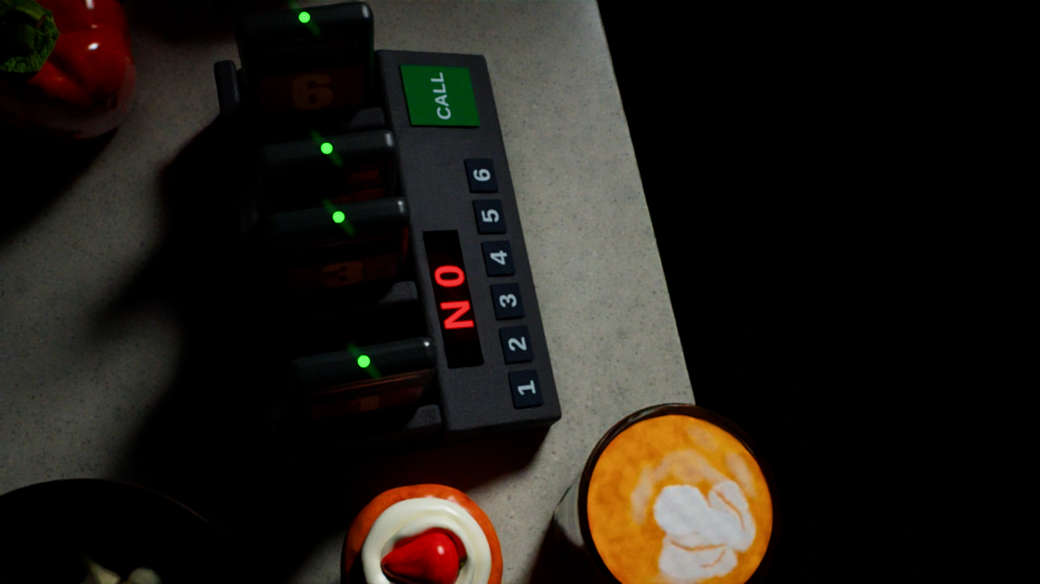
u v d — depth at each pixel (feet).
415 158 1.767
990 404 5.402
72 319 1.751
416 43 1.969
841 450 5.217
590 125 1.983
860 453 5.228
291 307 1.647
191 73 1.888
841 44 5.791
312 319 1.654
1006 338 5.509
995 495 5.285
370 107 1.785
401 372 1.405
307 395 1.408
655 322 1.908
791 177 5.542
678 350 1.901
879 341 5.398
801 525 5.050
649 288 1.922
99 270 1.777
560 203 1.935
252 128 1.708
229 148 1.688
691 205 5.414
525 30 2.011
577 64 2.010
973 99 5.839
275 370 1.613
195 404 1.749
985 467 5.313
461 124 1.822
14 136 1.810
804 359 5.304
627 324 1.899
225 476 1.728
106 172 1.820
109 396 1.730
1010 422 5.395
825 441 5.215
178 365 1.760
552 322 1.878
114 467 1.704
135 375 1.745
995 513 5.261
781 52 5.718
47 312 1.747
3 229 1.769
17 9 1.485
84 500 1.570
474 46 1.986
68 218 1.791
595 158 1.968
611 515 1.368
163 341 1.765
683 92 5.566
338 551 1.727
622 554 1.358
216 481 1.724
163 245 1.805
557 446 1.825
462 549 1.544
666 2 5.684
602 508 1.368
